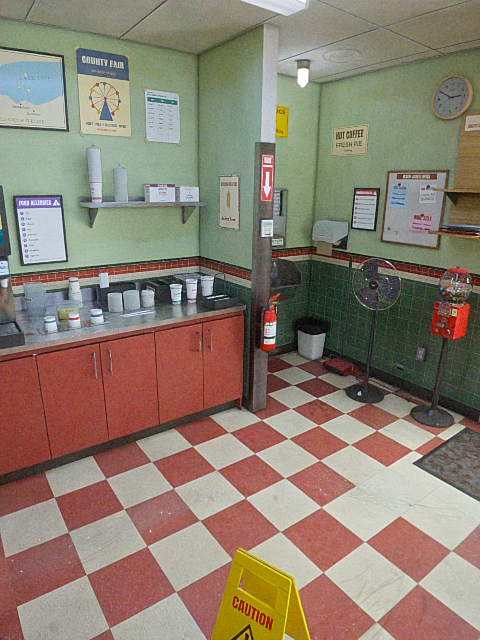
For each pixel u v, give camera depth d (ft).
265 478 8.182
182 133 10.354
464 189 8.695
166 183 10.453
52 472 8.189
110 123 9.256
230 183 9.778
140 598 5.621
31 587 5.697
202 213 11.066
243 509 7.354
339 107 12.136
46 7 7.182
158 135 9.986
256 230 9.278
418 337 11.282
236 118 9.216
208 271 11.285
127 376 8.513
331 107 12.376
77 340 7.661
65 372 7.712
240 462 8.666
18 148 8.325
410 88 10.235
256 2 6.377
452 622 5.268
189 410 9.701
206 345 9.513
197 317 9.127
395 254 11.461
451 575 5.989
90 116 8.967
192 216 11.131
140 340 8.482
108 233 9.911
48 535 6.639
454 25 7.651
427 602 5.571
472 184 9.377
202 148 10.554
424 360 11.174
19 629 5.088
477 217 9.417
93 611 5.399
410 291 11.258
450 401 10.779
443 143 9.816
